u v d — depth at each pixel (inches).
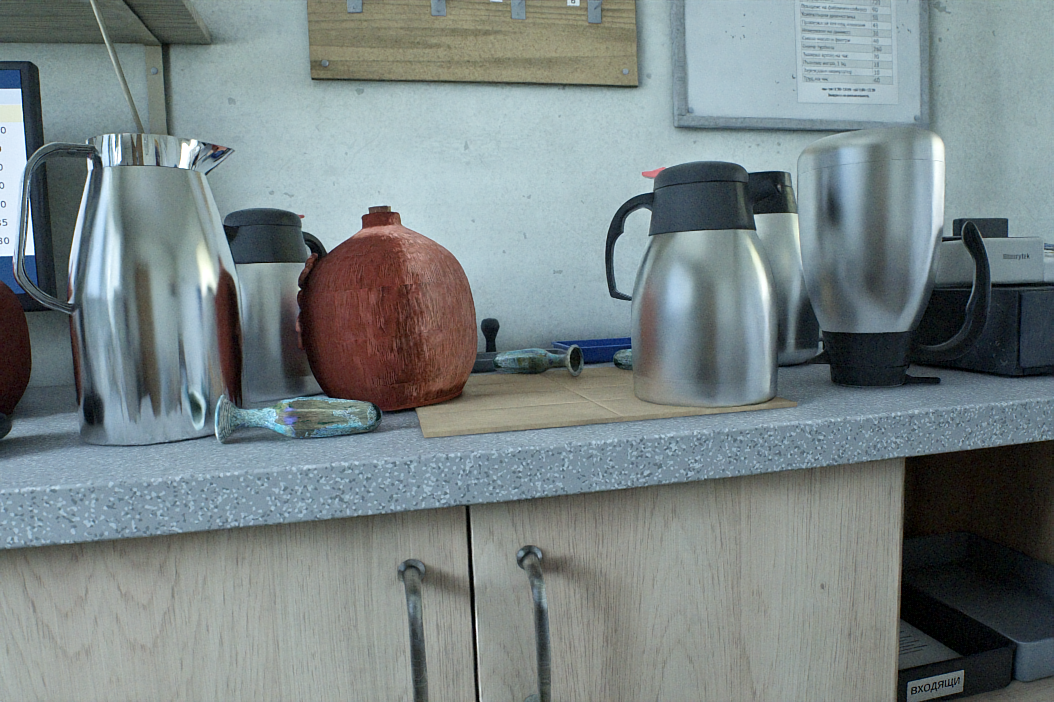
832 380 28.37
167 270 21.28
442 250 26.37
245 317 29.15
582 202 44.30
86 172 37.93
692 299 22.92
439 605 20.85
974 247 25.80
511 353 34.53
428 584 20.72
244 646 19.69
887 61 47.61
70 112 37.49
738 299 22.79
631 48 43.57
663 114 44.97
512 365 34.24
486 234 43.13
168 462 18.96
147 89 37.97
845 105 47.21
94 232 21.01
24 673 18.44
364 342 24.17
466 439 20.60
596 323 45.19
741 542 22.93
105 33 30.72
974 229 25.75
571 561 21.66
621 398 25.81
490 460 19.19
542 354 33.41
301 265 30.93
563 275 44.43
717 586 22.87
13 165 30.89
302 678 20.13
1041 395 23.80
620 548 21.99
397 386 24.74
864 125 47.44
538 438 20.36
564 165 43.83
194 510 17.60
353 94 40.70
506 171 43.07
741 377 23.03
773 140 46.84
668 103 44.98
